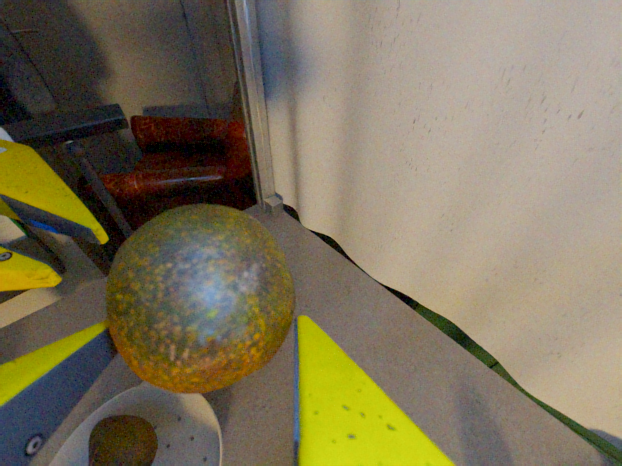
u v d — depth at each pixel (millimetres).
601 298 300
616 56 222
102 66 1530
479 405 413
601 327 308
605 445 763
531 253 343
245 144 972
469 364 456
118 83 1619
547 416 402
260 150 636
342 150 504
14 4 1215
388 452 51
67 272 877
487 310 435
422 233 450
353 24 373
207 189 1142
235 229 89
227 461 367
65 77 1446
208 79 1965
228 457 370
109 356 100
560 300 337
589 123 252
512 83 279
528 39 255
